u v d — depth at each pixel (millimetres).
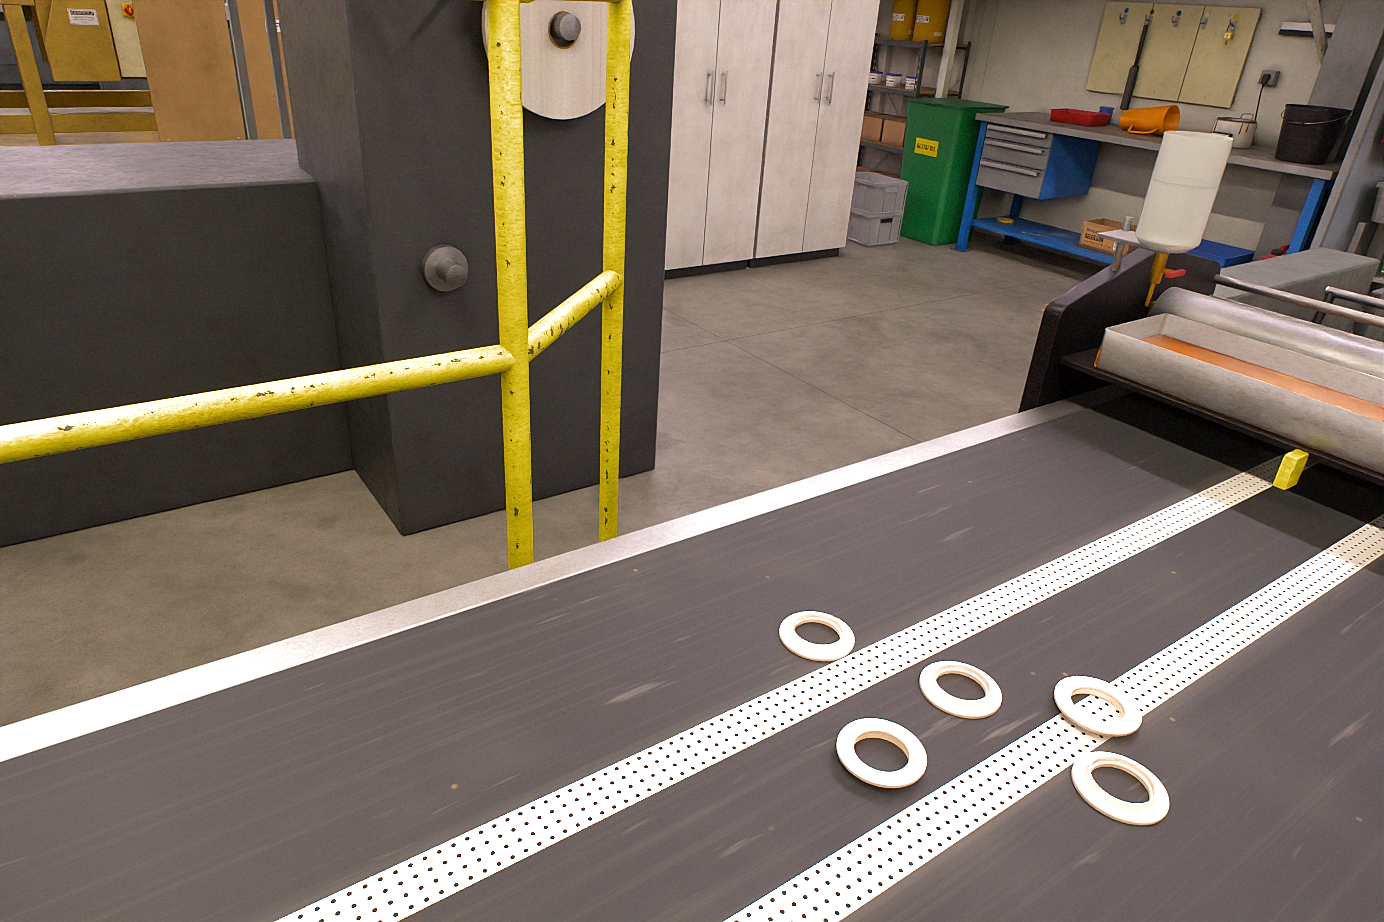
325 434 2877
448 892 578
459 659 777
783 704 751
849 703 757
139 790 635
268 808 628
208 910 557
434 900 572
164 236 2392
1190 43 5291
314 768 662
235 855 593
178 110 4808
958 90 6730
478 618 829
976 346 4471
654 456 3085
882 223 6170
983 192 6716
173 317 2485
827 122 5343
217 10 4724
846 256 5929
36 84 4845
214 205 2429
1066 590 926
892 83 6682
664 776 674
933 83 6896
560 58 2254
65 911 551
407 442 2522
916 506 1064
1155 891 610
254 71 4933
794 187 5405
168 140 4835
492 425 2659
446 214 2316
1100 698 781
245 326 2603
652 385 2949
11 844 591
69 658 2108
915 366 4169
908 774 677
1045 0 5993
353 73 2062
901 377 4034
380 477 2698
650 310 2818
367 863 594
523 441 1389
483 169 2323
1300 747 741
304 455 2866
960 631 854
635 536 975
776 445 3341
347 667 760
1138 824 658
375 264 2267
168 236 2397
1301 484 1176
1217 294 1619
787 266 5618
